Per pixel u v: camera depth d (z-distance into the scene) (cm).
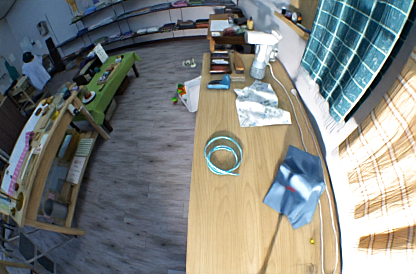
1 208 25.5
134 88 209.1
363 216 19.3
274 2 86.8
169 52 268.3
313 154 55.2
